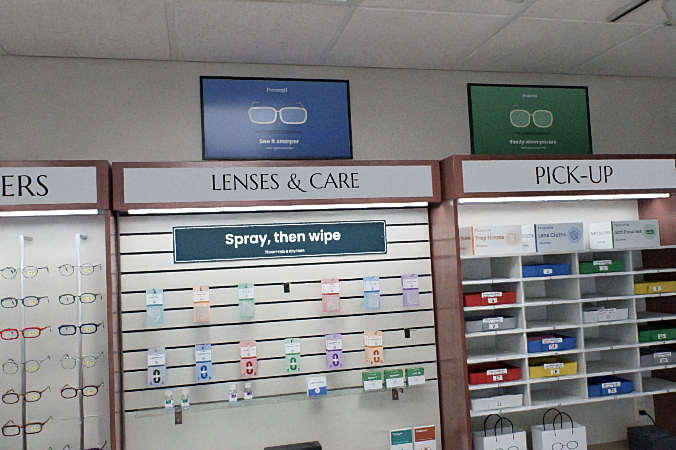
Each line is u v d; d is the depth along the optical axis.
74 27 2.011
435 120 2.660
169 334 2.285
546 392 2.588
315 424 2.397
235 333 2.346
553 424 2.395
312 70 2.537
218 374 2.319
